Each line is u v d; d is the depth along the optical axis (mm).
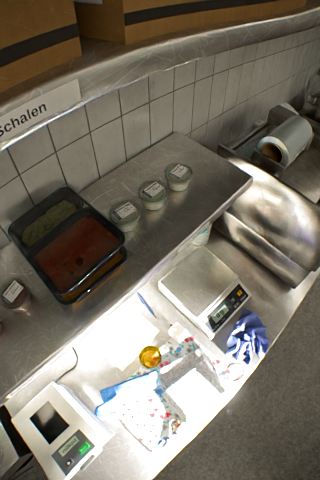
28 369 478
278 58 1139
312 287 2053
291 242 943
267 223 985
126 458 743
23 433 651
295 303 1066
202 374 903
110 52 228
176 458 1381
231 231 1183
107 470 718
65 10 185
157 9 235
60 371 920
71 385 891
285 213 888
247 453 1378
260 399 1583
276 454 1363
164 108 810
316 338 1804
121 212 647
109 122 692
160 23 251
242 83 1047
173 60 279
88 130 655
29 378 478
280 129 873
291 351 1765
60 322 540
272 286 1116
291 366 1700
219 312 1009
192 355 952
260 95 1239
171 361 948
